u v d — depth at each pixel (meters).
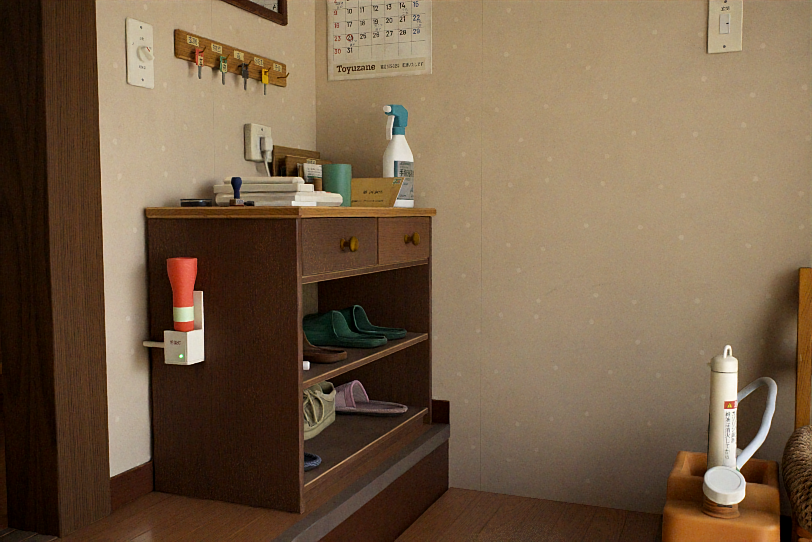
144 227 1.546
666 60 1.821
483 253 2.013
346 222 1.593
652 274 1.864
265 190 1.619
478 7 1.975
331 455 1.655
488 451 2.044
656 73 1.831
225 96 1.780
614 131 1.874
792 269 1.754
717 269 1.811
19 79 1.310
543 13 1.917
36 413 1.346
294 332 1.431
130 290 1.514
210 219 1.482
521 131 1.956
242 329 1.472
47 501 1.350
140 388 1.547
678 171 1.828
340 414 1.993
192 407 1.526
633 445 1.907
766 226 1.767
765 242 1.770
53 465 1.339
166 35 1.591
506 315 2.002
